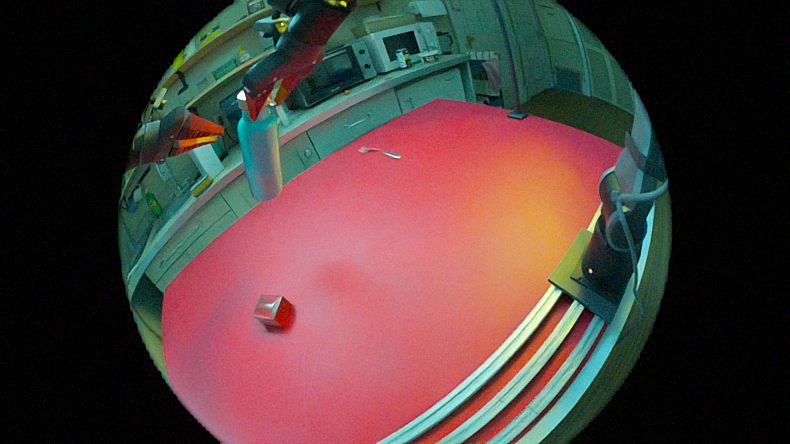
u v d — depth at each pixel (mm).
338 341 368
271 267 547
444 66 1139
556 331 256
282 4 167
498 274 371
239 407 296
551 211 420
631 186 157
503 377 258
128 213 837
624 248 190
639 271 259
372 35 1043
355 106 1028
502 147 619
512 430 189
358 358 338
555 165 507
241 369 360
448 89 1279
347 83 1114
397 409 267
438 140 739
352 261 486
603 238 222
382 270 449
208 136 283
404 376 301
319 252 533
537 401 202
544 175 495
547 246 373
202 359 390
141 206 935
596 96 2382
